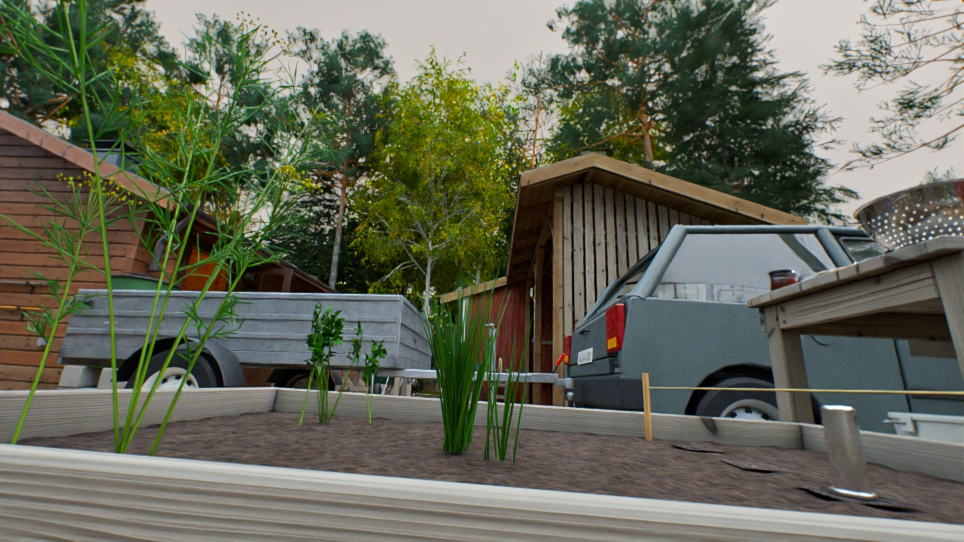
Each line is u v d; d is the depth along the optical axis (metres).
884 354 1.893
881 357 1.891
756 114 8.092
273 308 2.346
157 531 0.147
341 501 0.146
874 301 0.907
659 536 0.136
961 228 0.798
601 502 0.145
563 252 4.759
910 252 0.803
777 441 0.832
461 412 0.511
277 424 0.691
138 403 0.570
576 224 4.822
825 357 1.907
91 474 0.155
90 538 0.148
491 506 0.142
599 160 4.618
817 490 0.421
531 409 0.882
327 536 0.143
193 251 6.715
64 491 0.154
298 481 0.151
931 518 0.354
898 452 0.636
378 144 17.433
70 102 14.065
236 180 18.761
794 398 1.152
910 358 1.883
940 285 0.773
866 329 1.246
